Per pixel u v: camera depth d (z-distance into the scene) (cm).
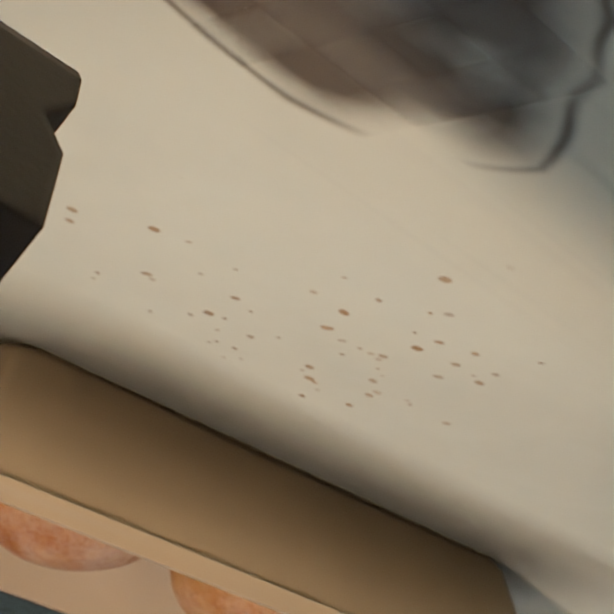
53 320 52.7
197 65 33.1
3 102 8.3
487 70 30.3
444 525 65.6
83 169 39.9
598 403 46.5
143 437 57.5
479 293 40.9
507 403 48.7
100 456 55.6
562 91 30.3
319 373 50.7
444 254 39.1
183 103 34.9
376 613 61.9
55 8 32.3
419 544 65.8
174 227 42.0
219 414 58.4
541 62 29.5
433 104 31.9
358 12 29.4
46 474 53.5
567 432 49.8
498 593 68.0
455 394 49.1
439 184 35.5
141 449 57.2
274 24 30.6
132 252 44.6
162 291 47.1
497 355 44.9
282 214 39.3
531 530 62.7
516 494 58.2
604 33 27.9
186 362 53.3
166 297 47.5
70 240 45.0
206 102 34.6
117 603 76.6
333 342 47.5
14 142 8.1
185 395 57.1
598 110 30.6
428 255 39.4
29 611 234.1
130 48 33.1
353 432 56.1
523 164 33.5
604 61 28.9
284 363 50.6
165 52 32.9
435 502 62.4
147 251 44.2
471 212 36.4
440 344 45.2
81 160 39.4
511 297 40.6
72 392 56.1
